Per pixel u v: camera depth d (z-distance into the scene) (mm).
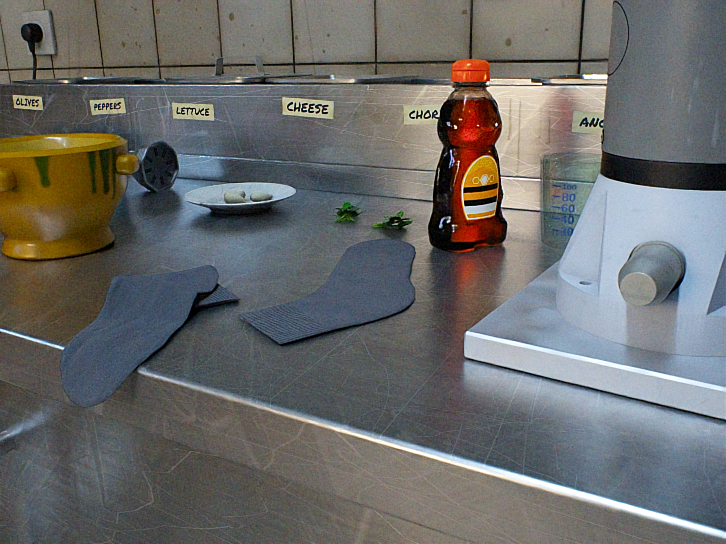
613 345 351
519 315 394
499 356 364
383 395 339
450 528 296
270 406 333
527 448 291
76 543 523
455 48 949
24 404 503
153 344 398
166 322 431
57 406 481
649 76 329
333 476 323
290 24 1070
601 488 263
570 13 862
